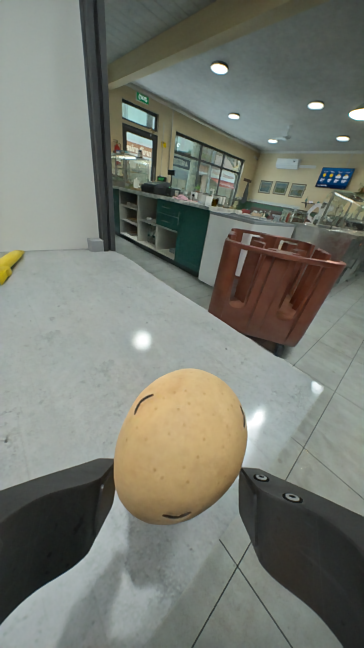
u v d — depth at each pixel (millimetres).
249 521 73
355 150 6153
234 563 664
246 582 635
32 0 383
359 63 2800
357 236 2219
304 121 4844
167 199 2807
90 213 622
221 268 1349
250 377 284
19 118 443
